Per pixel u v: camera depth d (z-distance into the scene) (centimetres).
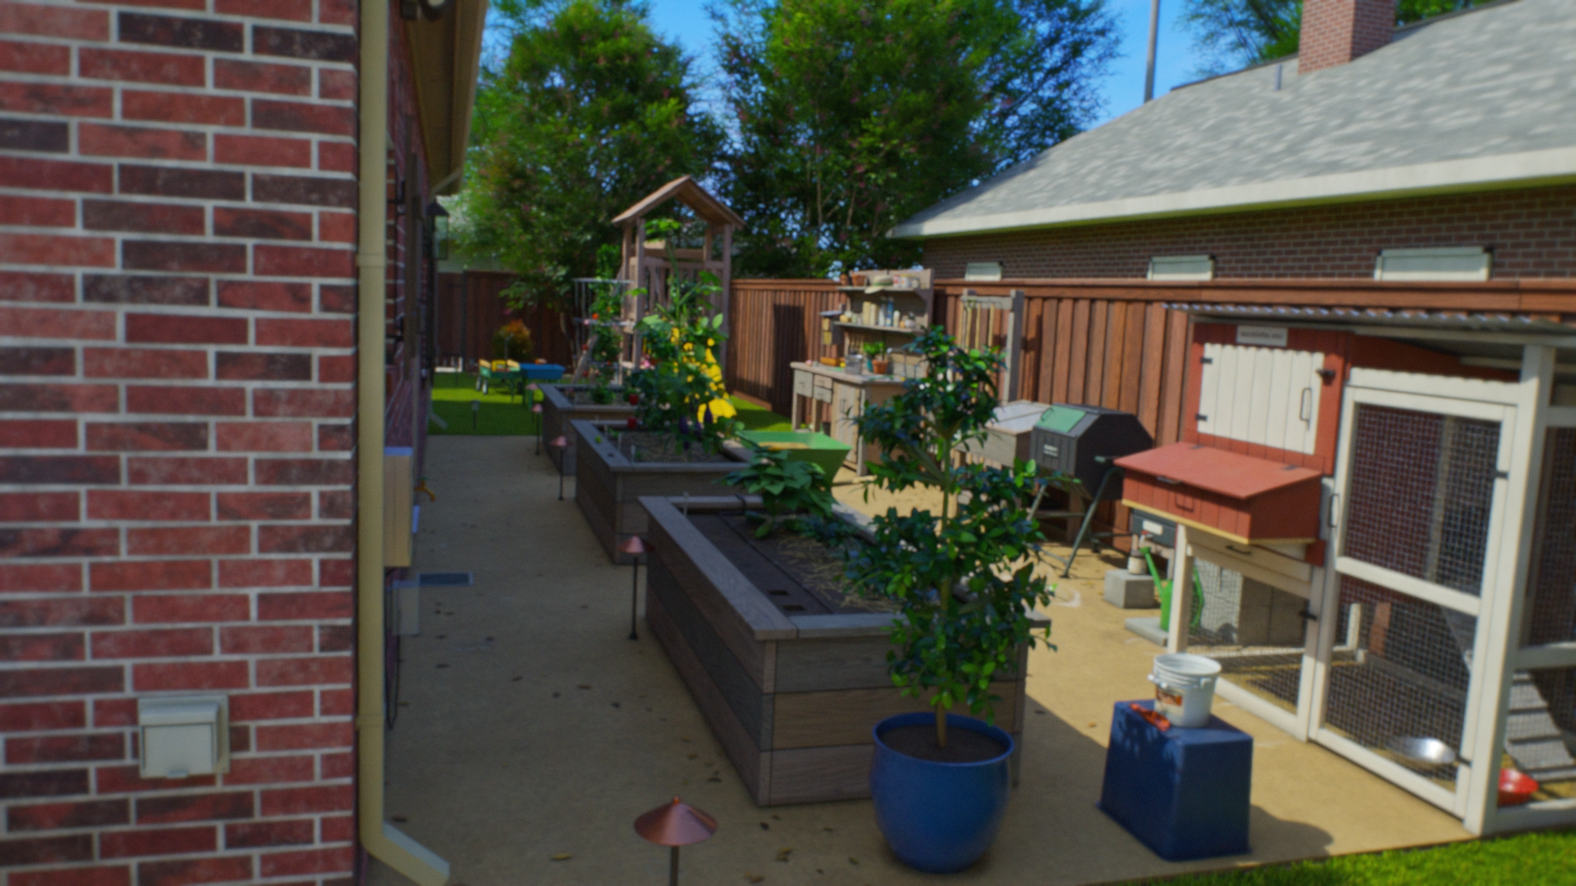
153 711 246.5
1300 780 407.3
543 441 1179.0
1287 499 431.2
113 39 232.6
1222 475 453.0
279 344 248.8
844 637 366.5
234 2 237.6
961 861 326.0
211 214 241.9
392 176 441.0
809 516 576.1
